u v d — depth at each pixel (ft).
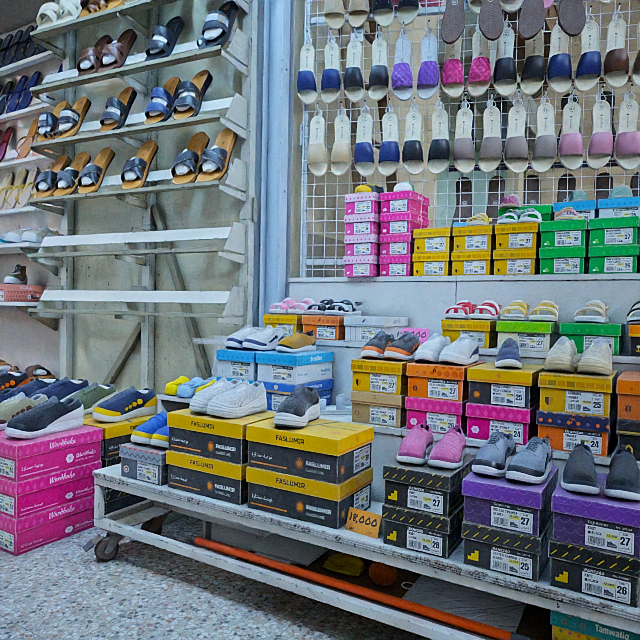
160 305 8.537
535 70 6.901
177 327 8.400
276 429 4.861
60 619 4.856
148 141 8.234
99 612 4.977
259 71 8.132
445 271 6.471
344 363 6.342
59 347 9.870
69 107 8.909
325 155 7.550
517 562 3.810
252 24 7.632
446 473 4.114
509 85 7.095
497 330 5.464
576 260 5.754
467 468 4.393
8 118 10.048
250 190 7.695
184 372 8.352
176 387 6.804
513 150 6.969
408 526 4.214
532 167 7.045
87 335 9.212
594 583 3.568
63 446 6.471
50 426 6.553
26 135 10.330
